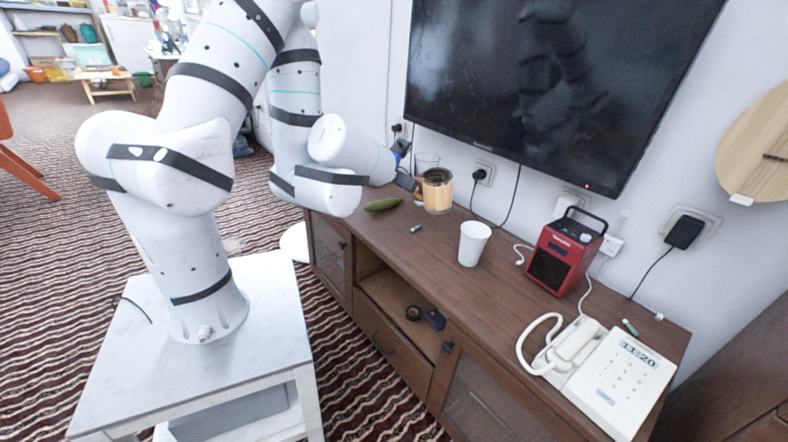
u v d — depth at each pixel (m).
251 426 0.741
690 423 0.562
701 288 0.684
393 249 0.879
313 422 0.741
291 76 0.570
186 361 0.579
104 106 3.586
